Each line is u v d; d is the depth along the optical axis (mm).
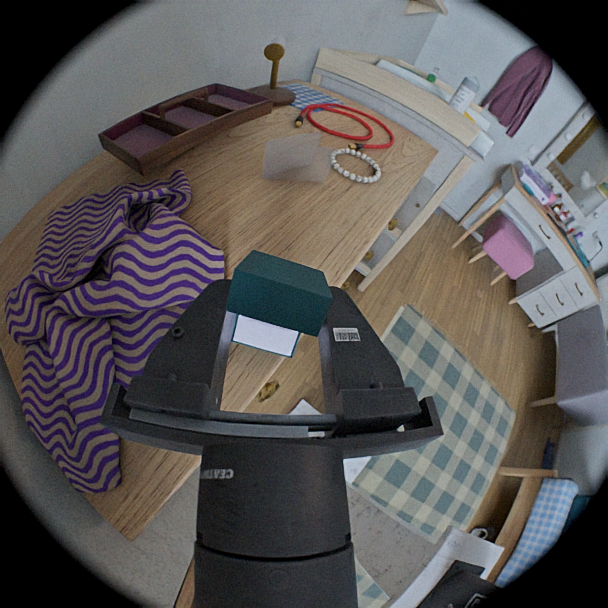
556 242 967
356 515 355
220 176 287
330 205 302
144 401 74
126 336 185
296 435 83
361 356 113
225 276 232
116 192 241
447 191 622
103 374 153
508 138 1036
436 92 657
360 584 633
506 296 1606
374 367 109
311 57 505
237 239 252
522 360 1387
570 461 915
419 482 923
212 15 214
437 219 1739
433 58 926
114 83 204
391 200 337
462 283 1511
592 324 883
